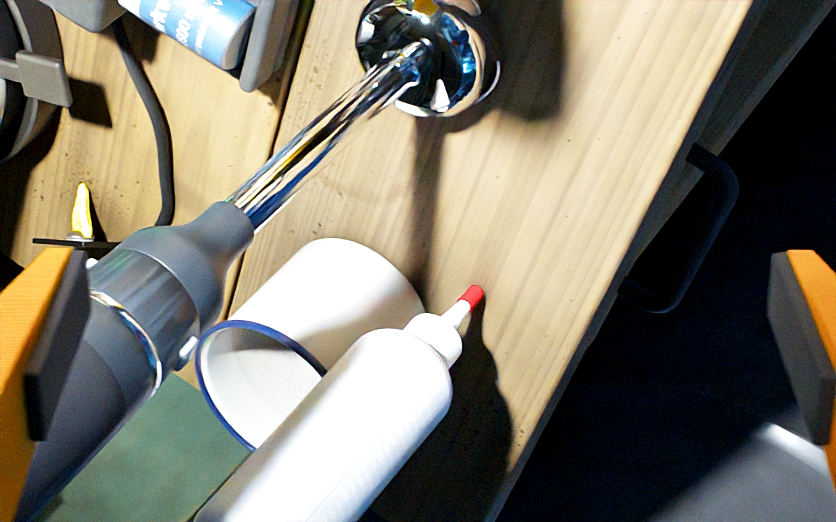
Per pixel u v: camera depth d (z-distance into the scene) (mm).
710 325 1407
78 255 224
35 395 198
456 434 903
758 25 1245
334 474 720
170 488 1002
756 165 1616
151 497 996
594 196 757
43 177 973
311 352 807
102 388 579
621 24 695
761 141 1664
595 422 1352
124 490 995
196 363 851
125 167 927
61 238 968
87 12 790
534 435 887
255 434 870
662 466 1284
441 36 717
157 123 877
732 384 1343
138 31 859
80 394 572
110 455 1007
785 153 1605
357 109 702
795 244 1470
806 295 209
